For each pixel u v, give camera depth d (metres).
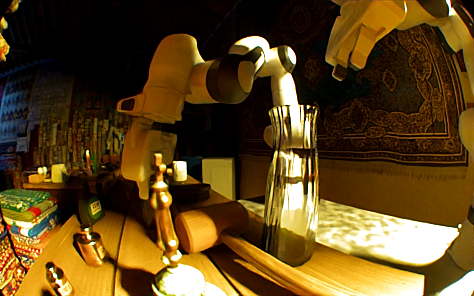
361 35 0.095
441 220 0.317
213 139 3.376
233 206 0.246
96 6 1.548
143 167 0.188
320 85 1.203
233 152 3.673
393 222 0.345
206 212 0.216
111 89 3.328
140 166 0.183
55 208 0.459
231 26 2.603
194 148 3.635
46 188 0.482
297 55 1.383
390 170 0.763
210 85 0.262
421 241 0.179
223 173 1.902
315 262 0.164
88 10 1.489
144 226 0.261
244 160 2.389
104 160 2.502
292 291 0.110
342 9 0.122
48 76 1.863
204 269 0.166
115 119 3.112
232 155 3.652
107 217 0.262
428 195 0.464
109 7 1.829
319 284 0.100
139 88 3.833
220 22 3.014
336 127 1.124
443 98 0.301
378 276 0.097
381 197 0.814
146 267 0.150
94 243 0.121
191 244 0.178
